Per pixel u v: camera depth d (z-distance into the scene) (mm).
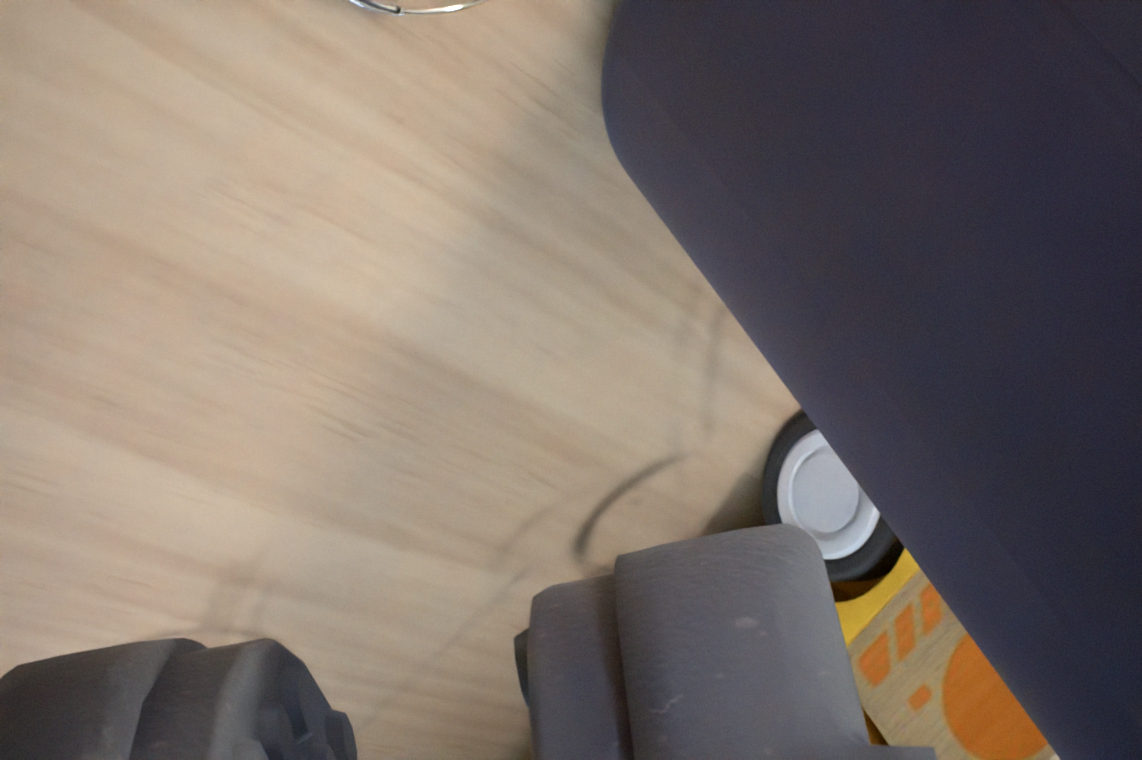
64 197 202
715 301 280
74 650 265
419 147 224
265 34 199
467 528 293
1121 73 181
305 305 235
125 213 208
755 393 306
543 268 254
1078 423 173
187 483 250
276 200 219
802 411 319
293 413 250
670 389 292
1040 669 182
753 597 67
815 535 313
